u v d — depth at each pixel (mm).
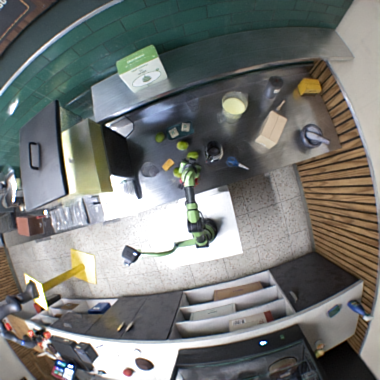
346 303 823
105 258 2117
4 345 1208
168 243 1995
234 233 1193
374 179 684
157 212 2021
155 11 421
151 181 1100
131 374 996
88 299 2143
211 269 1916
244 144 1021
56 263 2260
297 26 547
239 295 1562
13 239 1335
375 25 248
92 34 426
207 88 977
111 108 653
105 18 383
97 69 602
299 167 1646
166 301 1672
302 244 1766
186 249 1240
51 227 1228
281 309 1171
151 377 1028
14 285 2331
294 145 974
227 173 1033
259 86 1011
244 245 1869
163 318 1368
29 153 487
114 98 653
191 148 1067
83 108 819
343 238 1099
